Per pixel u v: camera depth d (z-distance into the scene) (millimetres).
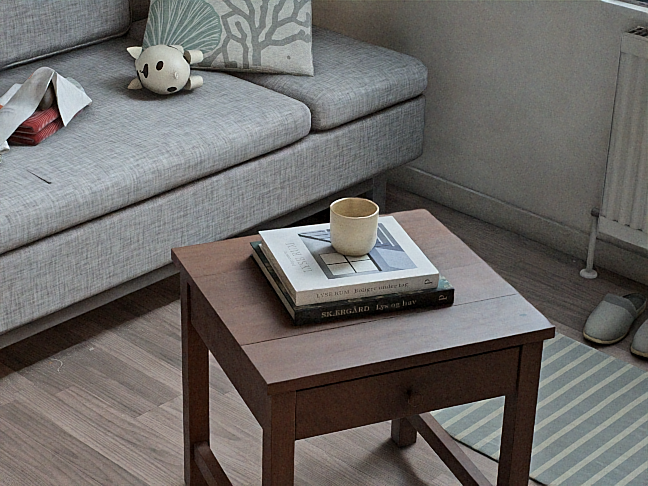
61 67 3584
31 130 3126
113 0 3712
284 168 3446
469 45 3744
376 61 3684
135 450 2900
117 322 3352
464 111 3825
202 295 2449
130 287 3226
